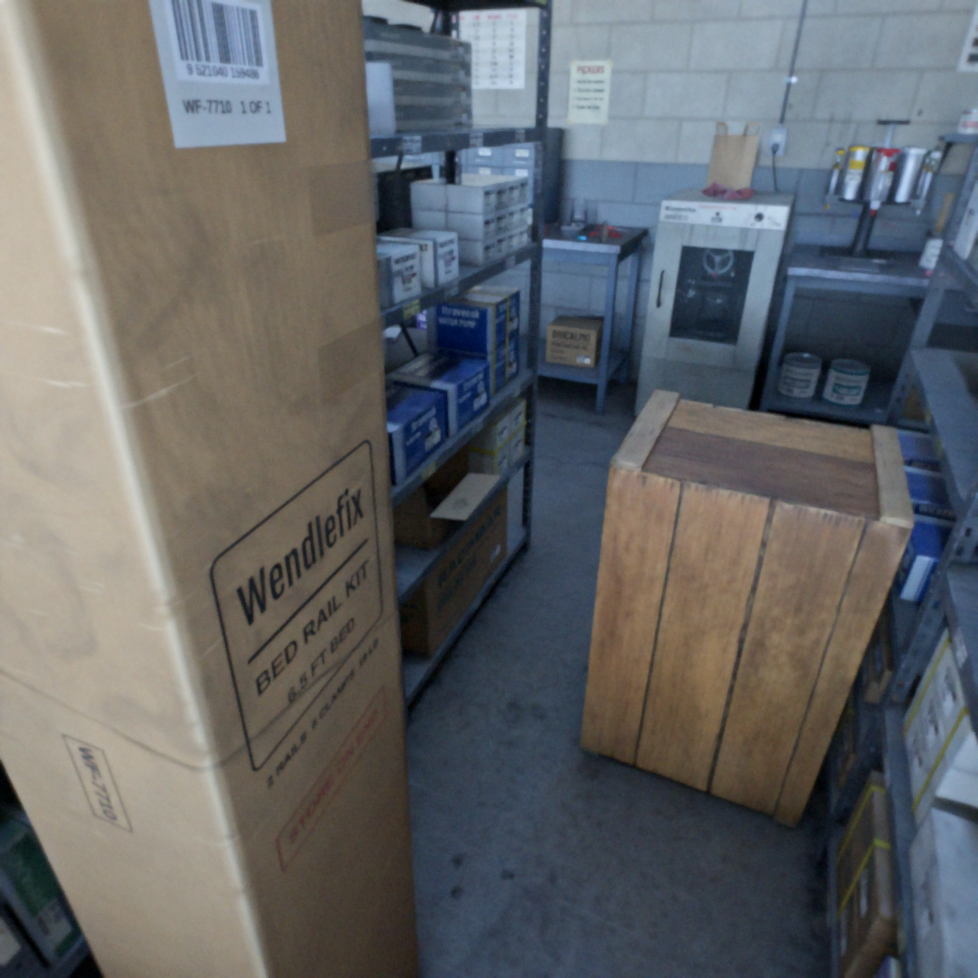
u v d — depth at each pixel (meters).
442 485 1.954
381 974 0.951
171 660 0.452
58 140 0.310
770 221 2.839
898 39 2.871
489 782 1.647
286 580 0.546
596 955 1.313
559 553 2.499
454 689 1.910
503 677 1.952
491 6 1.732
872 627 1.236
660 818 1.568
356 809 0.763
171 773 0.518
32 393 0.379
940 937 0.816
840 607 1.245
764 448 1.392
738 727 1.478
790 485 1.255
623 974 1.284
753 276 2.944
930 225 3.123
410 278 1.349
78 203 0.324
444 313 1.863
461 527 1.854
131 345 0.365
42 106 0.301
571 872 1.455
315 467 0.555
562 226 3.555
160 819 0.561
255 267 0.444
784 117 3.161
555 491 2.903
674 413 1.549
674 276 3.080
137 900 0.660
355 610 0.670
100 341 0.351
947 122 2.931
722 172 3.131
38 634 0.498
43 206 0.318
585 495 2.876
